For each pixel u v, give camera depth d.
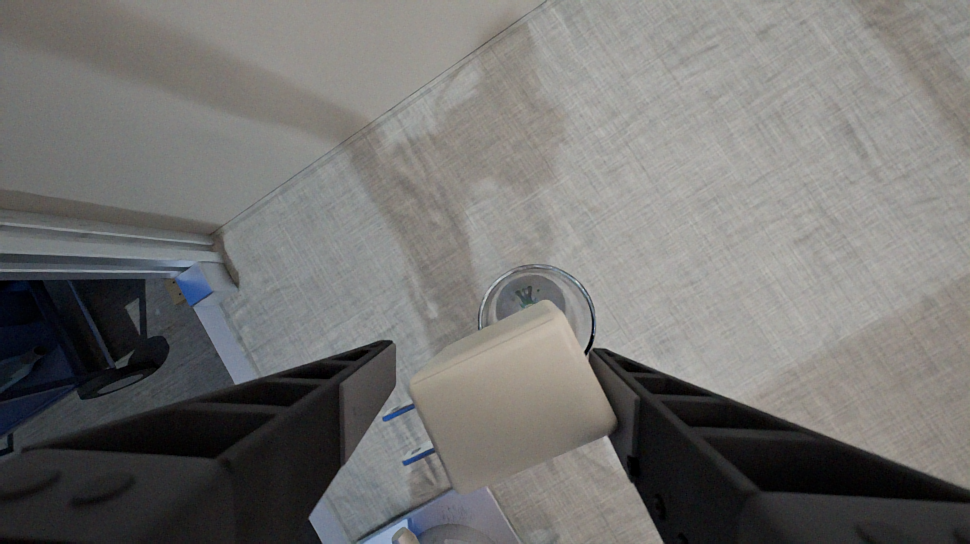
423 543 0.360
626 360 0.089
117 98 0.231
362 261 0.403
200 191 0.350
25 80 0.196
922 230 0.340
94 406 1.363
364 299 0.402
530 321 0.077
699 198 0.363
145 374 1.297
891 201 0.343
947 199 0.338
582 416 0.072
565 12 0.380
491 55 0.389
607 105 0.374
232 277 0.421
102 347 1.241
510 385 0.074
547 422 0.073
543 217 0.381
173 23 0.211
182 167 0.311
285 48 0.265
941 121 0.339
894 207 0.343
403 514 0.394
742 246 0.358
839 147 0.349
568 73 0.379
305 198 0.412
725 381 0.358
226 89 0.268
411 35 0.321
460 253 0.390
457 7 0.322
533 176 0.382
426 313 0.394
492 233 0.387
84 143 0.245
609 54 0.375
